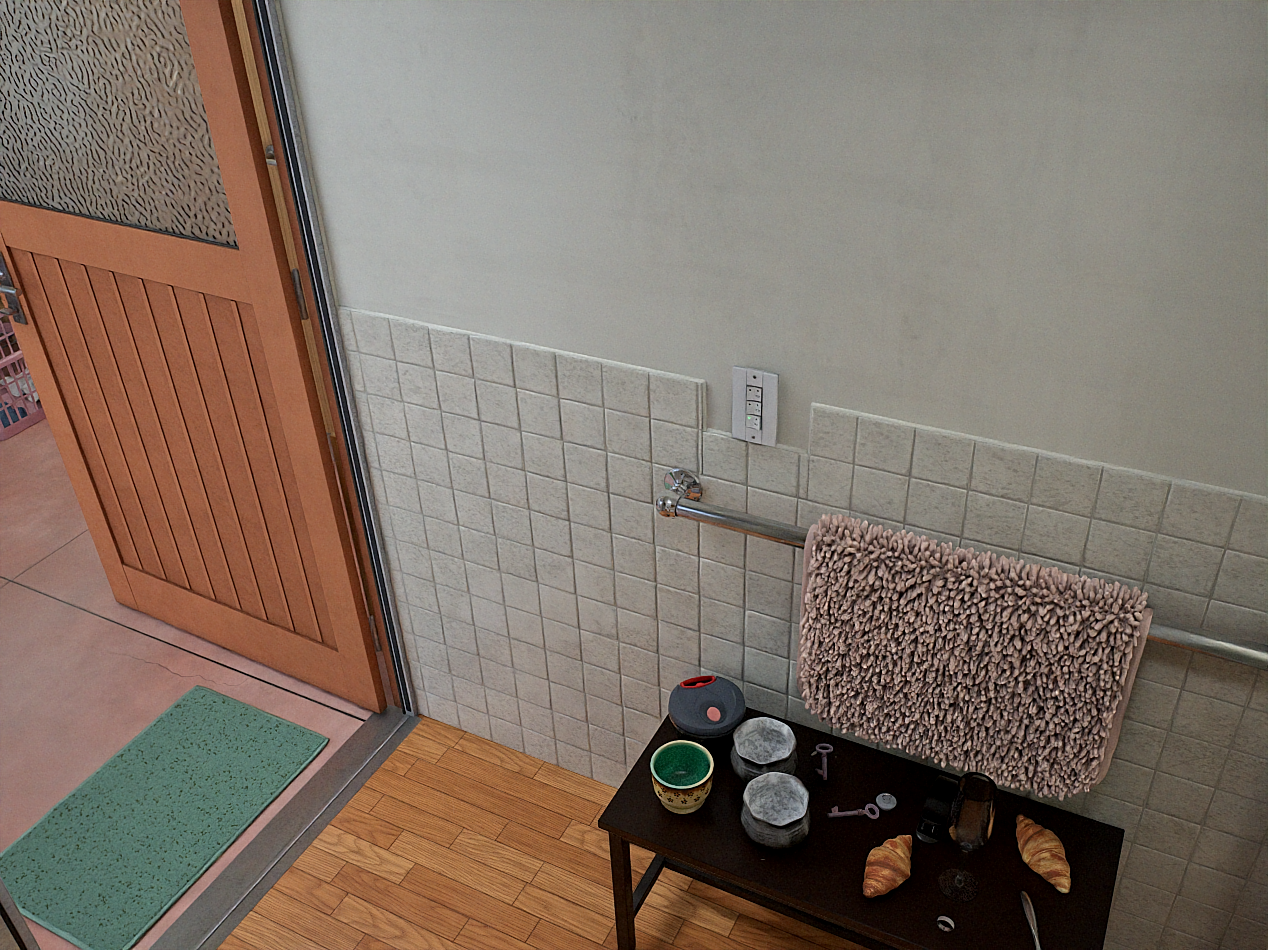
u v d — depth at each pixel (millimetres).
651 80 1458
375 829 2213
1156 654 1540
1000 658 1548
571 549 1975
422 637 2321
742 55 1385
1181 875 1719
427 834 2198
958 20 1250
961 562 1565
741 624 1877
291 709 2500
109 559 2723
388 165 1731
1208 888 1707
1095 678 1497
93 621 2780
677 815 1772
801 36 1340
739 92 1411
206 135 1820
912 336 1474
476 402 1897
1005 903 1616
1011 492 1515
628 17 1428
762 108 1408
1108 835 1708
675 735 1914
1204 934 1758
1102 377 1384
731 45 1385
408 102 1653
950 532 1593
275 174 2837
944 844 1706
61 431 2523
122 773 2349
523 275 1720
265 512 2292
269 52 1693
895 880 1628
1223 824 1633
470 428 1935
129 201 2003
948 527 1590
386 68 1640
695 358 1652
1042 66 1235
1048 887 1635
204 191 1891
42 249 2199
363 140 1729
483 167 1651
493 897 2073
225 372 2117
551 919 2029
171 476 2402
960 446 1515
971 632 1564
